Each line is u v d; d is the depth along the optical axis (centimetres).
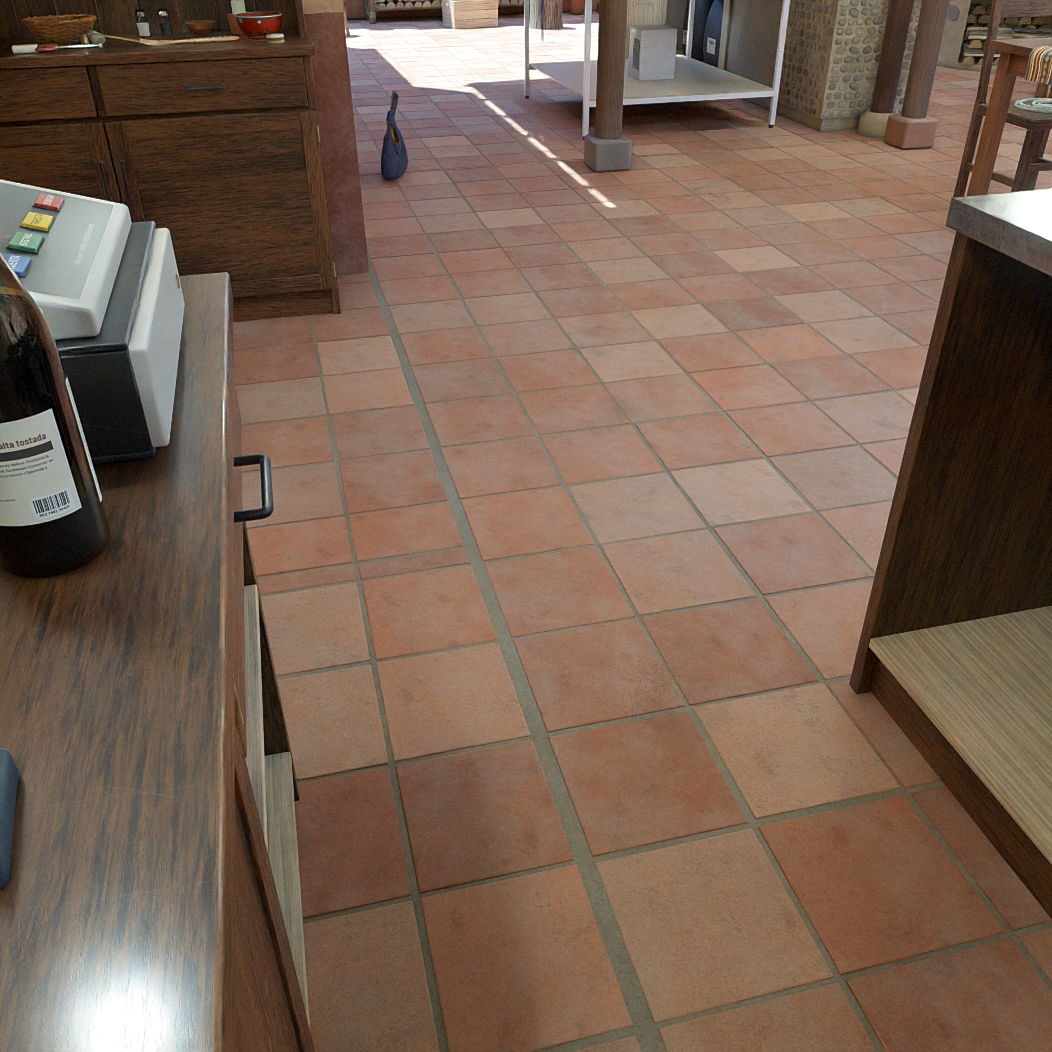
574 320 344.9
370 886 150.7
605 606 208.5
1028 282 143.7
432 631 202.0
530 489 249.5
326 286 343.0
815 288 370.5
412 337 333.3
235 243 328.1
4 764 49.3
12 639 60.7
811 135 593.2
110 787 50.6
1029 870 148.1
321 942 142.7
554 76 643.4
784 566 220.2
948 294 142.8
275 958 80.0
